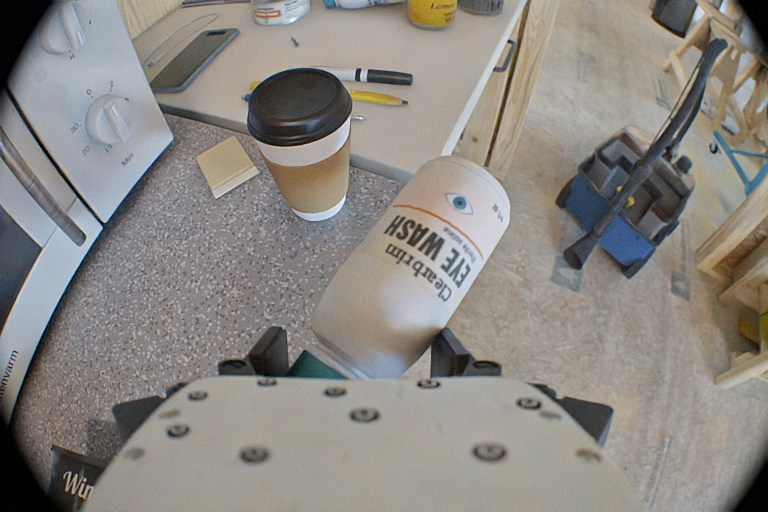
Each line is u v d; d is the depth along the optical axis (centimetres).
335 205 28.1
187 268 27.3
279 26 46.2
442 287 15.4
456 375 13.4
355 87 37.9
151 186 31.4
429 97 37.2
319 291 26.6
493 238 17.2
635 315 121.6
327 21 46.4
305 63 40.6
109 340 23.9
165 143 31.5
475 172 16.7
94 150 23.4
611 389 108.6
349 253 28.2
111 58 20.8
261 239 28.6
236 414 7.0
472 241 16.2
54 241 21.8
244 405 7.5
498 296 125.5
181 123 35.8
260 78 39.3
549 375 112.0
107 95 21.7
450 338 15.3
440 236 15.6
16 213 17.0
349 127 24.4
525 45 97.9
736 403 99.8
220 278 26.9
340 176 25.7
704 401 102.6
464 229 16.0
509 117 123.7
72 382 21.6
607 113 178.4
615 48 223.6
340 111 21.2
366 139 33.9
